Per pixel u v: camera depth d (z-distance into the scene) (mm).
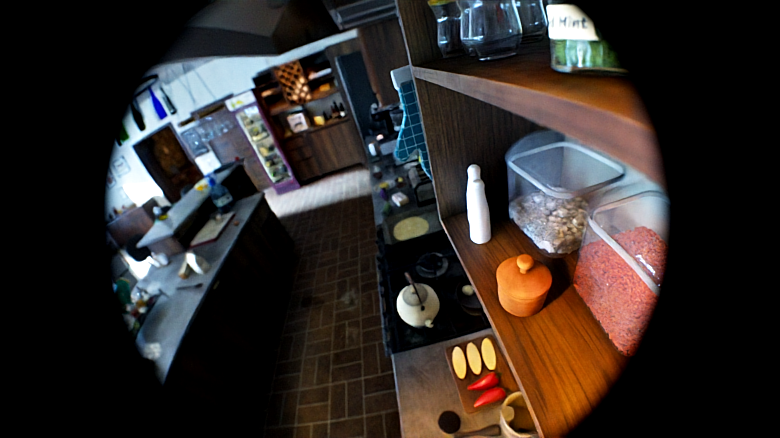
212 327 1616
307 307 2485
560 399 255
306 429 1560
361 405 1624
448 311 1098
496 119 472
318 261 3030
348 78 3178
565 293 361
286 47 1623
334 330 2187
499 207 569
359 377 1793
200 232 2384
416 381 883
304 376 1897
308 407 1687
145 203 5042
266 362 2077
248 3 1009
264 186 5582
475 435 677
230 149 5018
